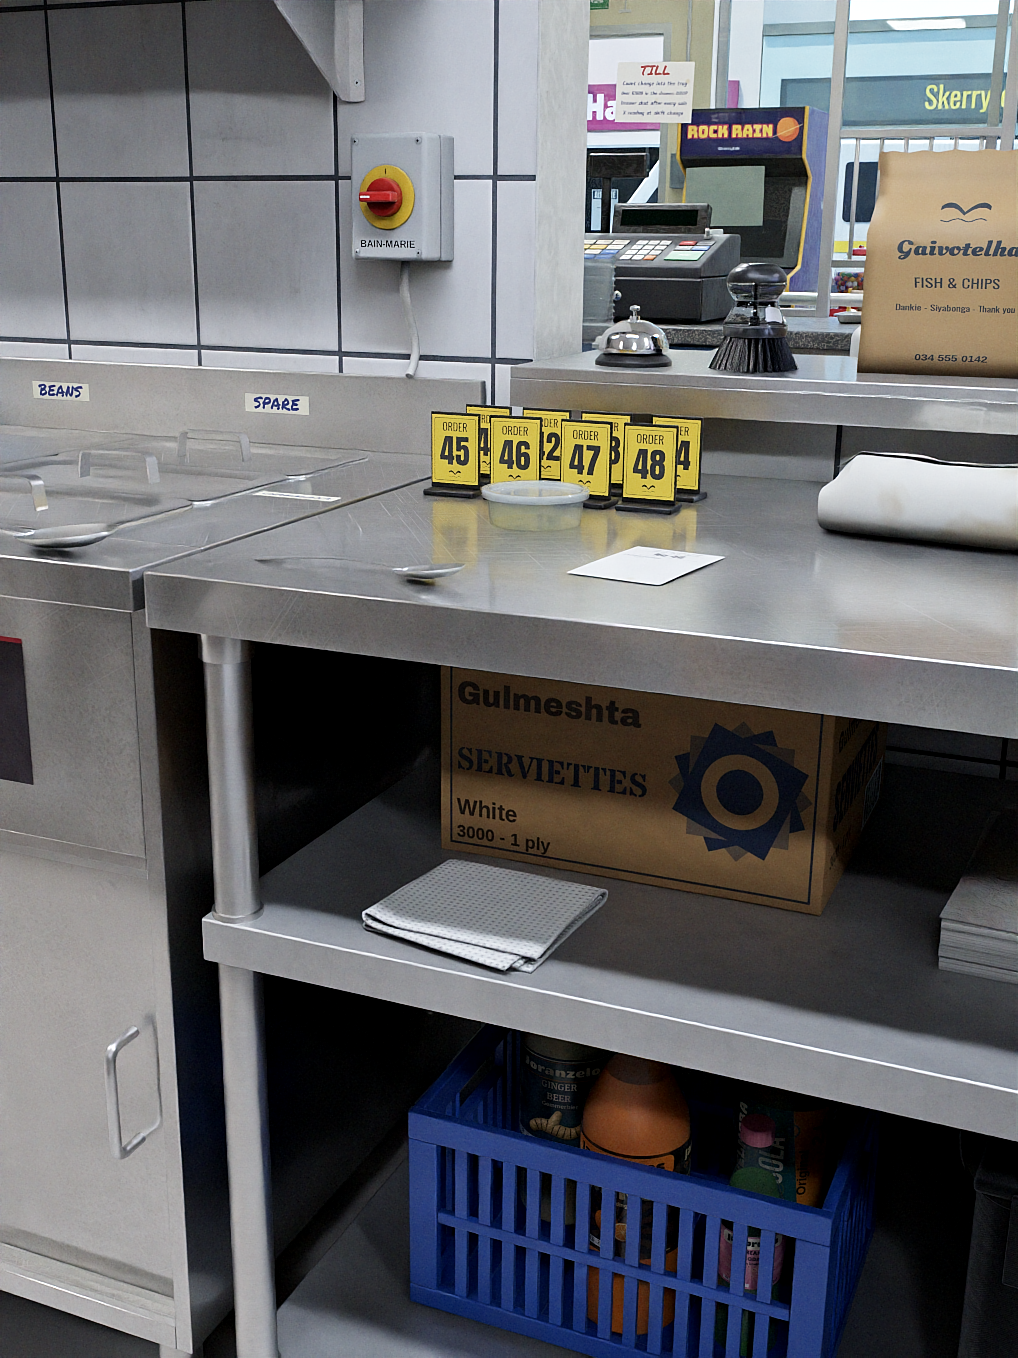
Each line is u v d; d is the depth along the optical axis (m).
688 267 3.538
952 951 1.188
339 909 1.287
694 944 1.230
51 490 1.491
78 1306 1.452
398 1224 1.611
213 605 1.154
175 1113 1.335
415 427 1.789
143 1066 1.371
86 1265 1.470
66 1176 1.449
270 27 1.753
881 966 1.196
